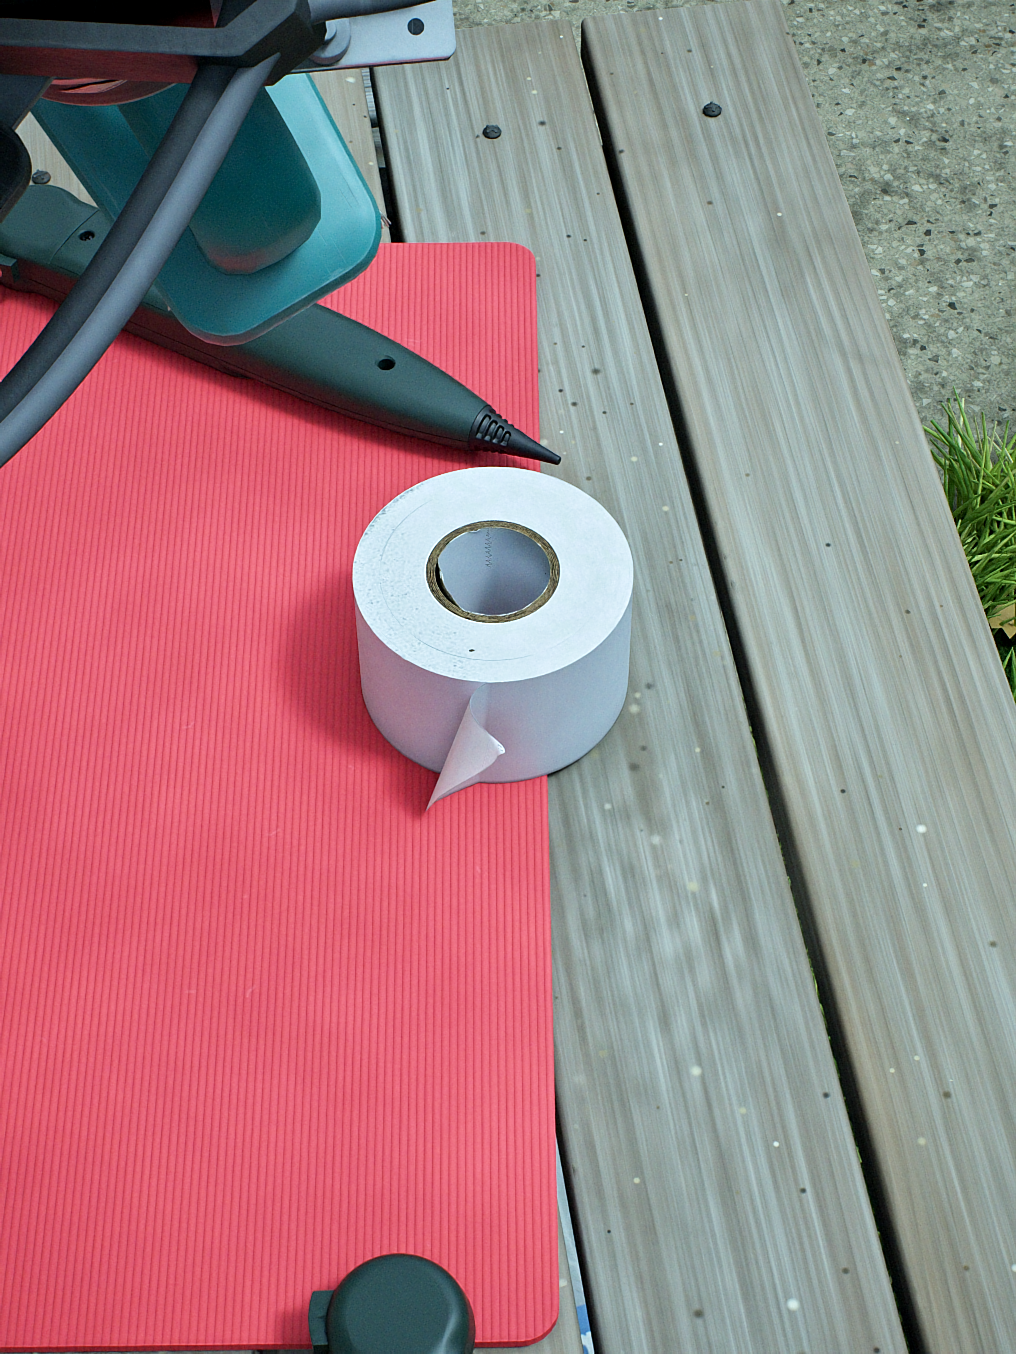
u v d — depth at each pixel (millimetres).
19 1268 684
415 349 892
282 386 865
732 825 775
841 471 863
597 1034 732
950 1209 699
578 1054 728
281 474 857
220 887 757
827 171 954
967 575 835
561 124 970
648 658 814
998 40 2133
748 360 895
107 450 863
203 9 320
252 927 749
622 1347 675
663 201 944
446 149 961
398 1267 657
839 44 2131
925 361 1908
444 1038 726
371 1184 699
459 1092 716
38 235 891
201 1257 686
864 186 2025
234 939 746
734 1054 728
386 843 766
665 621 823
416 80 985
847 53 2124
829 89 2096
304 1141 707
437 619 754
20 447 321
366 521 844
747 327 904
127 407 875
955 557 840
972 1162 707
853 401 882
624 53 996
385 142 968
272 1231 690
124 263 319
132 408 875
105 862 763
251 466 859
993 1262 689
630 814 778
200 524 843
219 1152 705
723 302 912
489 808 774
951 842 772
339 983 737
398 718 772
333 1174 701
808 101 978
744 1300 682
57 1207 695
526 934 747
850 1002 738
